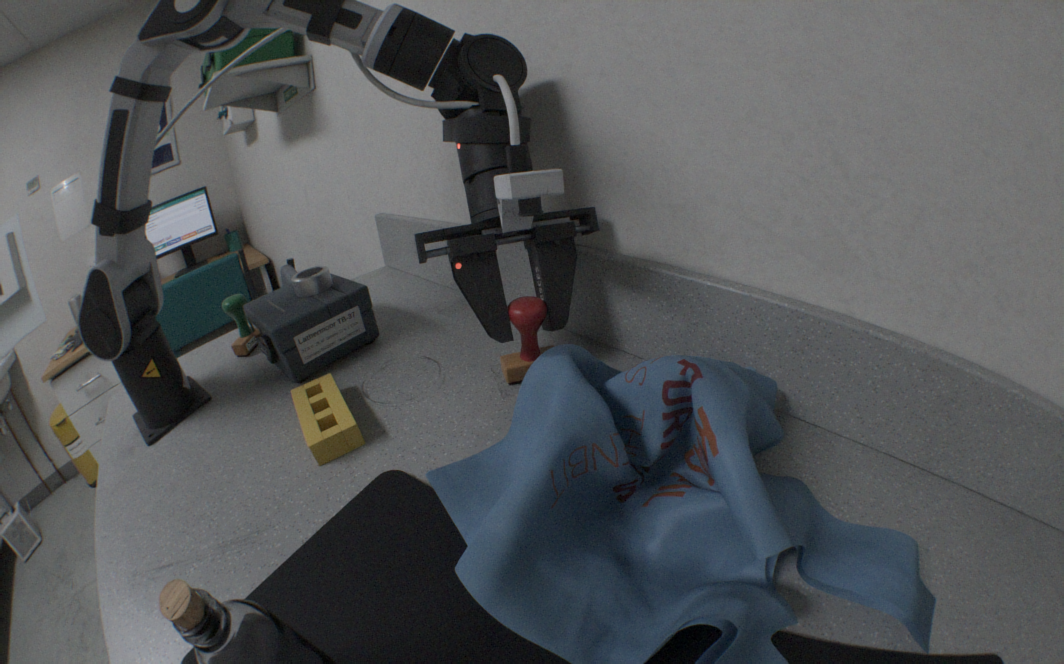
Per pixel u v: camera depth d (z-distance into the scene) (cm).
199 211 141.8
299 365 33.9
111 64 79.9
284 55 54.6
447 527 21.2
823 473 22.4
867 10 12.8
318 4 19.3
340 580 17.9
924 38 11.1
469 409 30.9
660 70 24.2
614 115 28.4
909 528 17.1
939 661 9.1
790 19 16.6
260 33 48.7
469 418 30.0
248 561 18.5
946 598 12.2
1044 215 9.5
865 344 21.3
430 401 31.9
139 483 22.4
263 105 74.1
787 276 25.1
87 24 51.9
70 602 57.1
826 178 20.3
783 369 26.4
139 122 17.7
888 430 21.8
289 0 18.5
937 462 19.4
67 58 52.7
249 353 40.4
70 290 105.4
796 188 22.0
